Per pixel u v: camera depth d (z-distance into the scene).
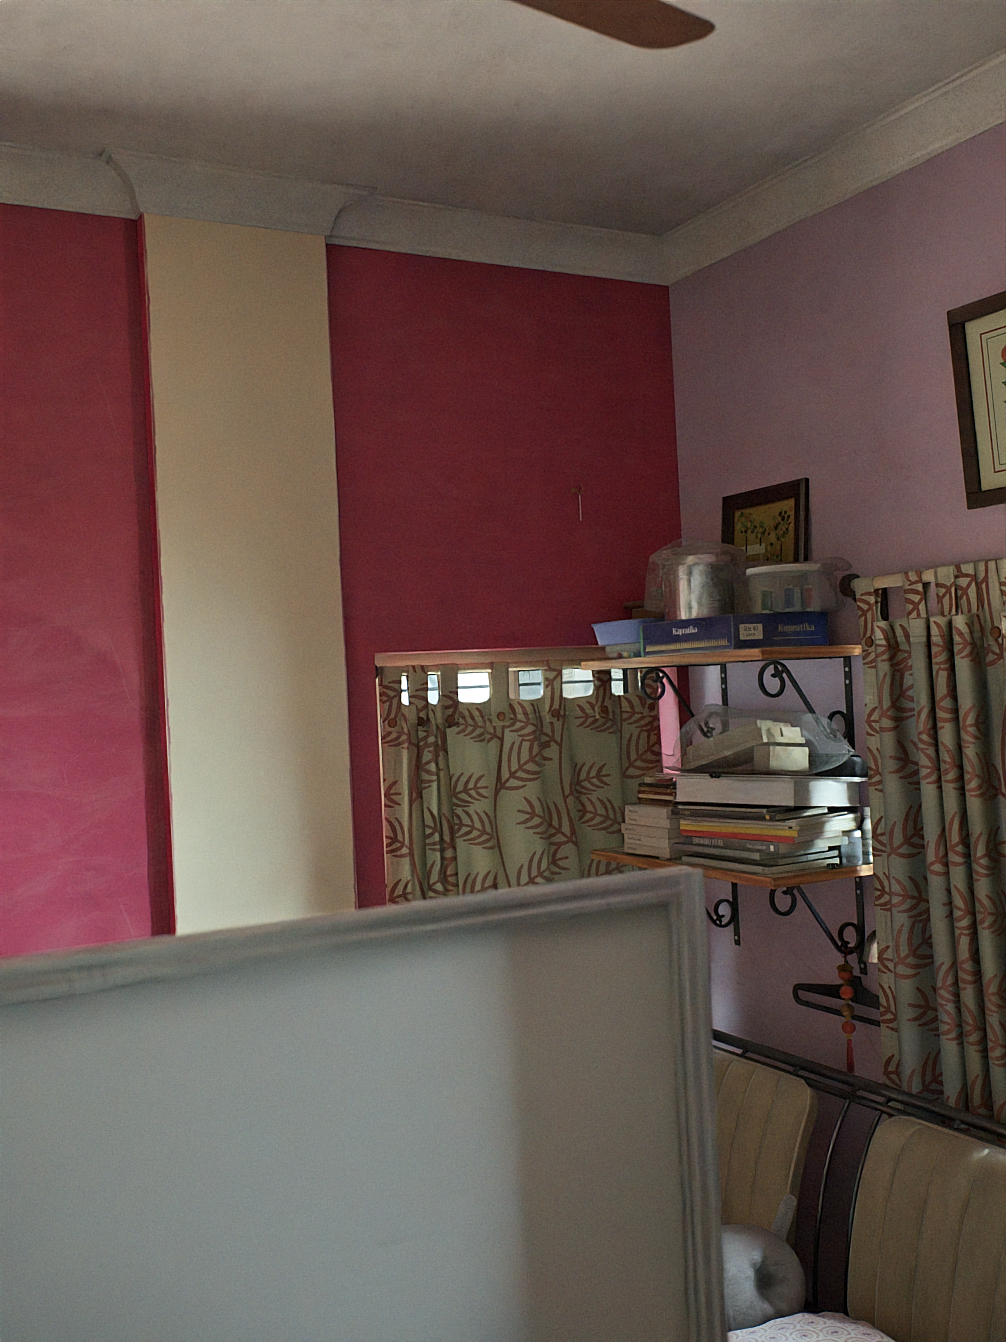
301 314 3.006
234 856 2.889
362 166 2.881
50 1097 1.130
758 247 3.236
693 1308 1.434
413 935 1.267
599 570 3.422
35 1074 1.125
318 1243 1.242
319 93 2.521
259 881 2.914
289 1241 1.228
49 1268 1.125
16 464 2.742
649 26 1.474
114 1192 1.153
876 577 2.801
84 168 2.776
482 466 3.267
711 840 2.988
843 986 2.987
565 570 3.372
